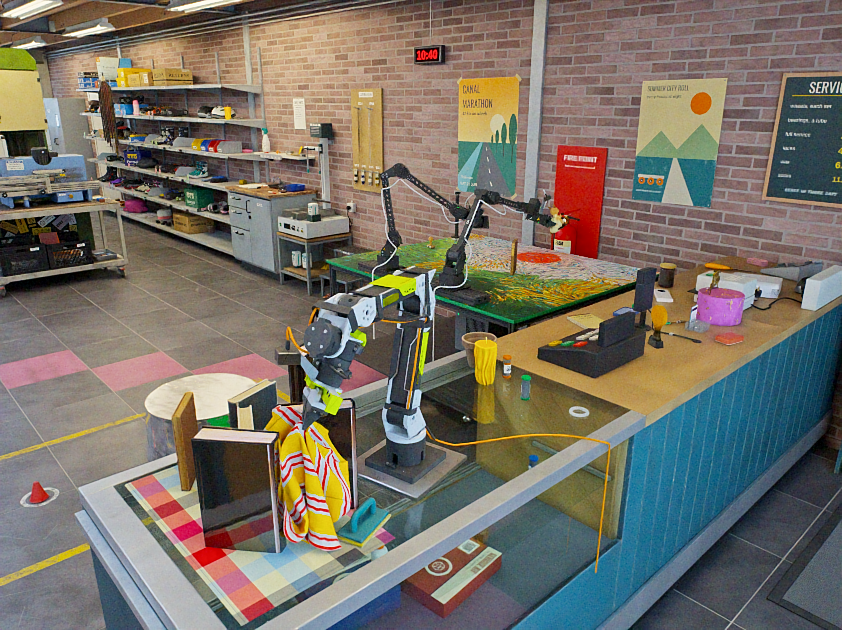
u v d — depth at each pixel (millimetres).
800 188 3301
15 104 6836
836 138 3137
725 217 3631
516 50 4432
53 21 9029
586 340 2153
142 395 4061
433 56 4937
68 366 4497
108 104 9048
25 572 2538
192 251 7925
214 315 5574
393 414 1447
